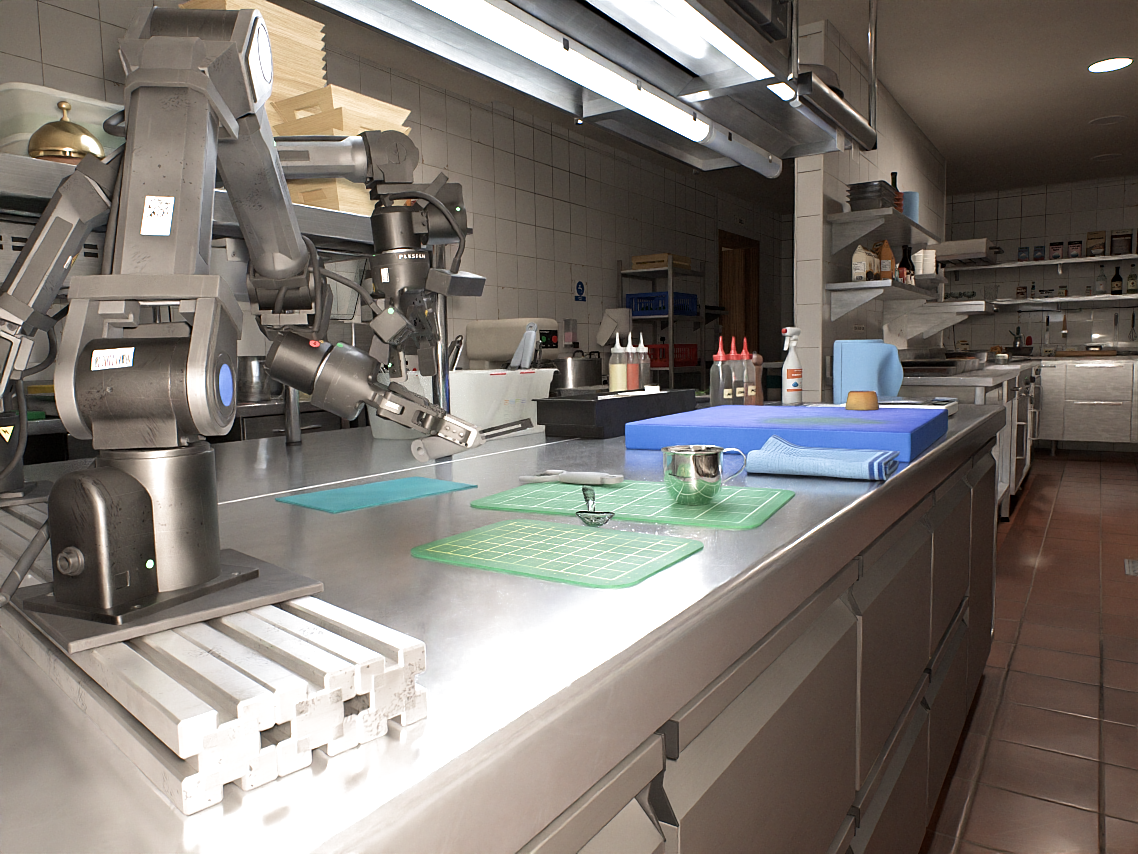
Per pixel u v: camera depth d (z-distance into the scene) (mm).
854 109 4098
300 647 399
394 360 983
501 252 4824
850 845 1064
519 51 1574
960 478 1744
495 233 4771
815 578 808
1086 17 3703
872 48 2545
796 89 2017
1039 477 6082
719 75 1993
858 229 3746
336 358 820
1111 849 1599
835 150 2647
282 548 779
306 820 319
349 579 665
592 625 541
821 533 826
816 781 878
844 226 3780
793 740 804
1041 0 3510
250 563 542
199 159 511
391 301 963
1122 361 6840
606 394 1997
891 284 3598
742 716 718
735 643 630
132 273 477
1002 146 6078
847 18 3661
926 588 1428
